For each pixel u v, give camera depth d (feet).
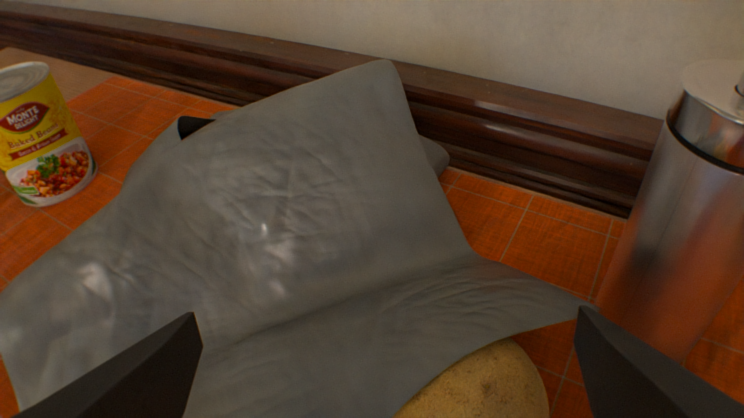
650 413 0.236
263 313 0.954
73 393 0.246
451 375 0.595
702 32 1.008
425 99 1.413
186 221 0.968
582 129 1.209
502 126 1.348
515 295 0.721
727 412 0.204
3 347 0.816
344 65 1.534
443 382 0.592
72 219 1.230
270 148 1.019
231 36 1.790
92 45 2.308
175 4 1.894
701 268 0.628
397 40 1.467
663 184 0.623
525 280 0.796
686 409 0.210
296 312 0.955
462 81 1.394
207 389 0.789
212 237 0.978
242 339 0.904
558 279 0.983
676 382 0.232
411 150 1.088
